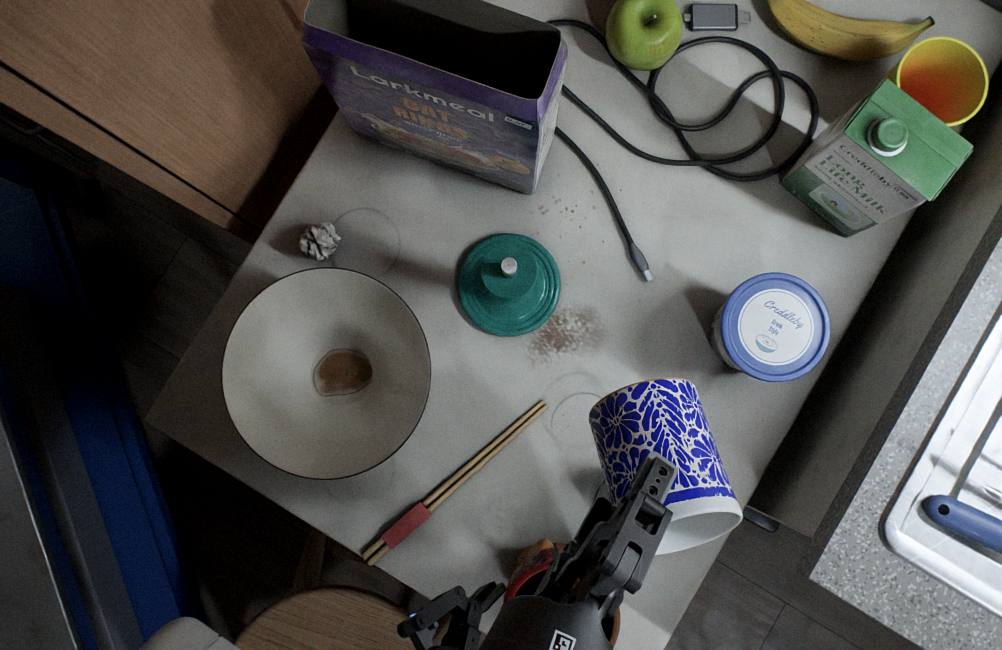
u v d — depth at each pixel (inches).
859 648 65.21
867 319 39.74
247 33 31.71
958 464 30.63
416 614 28.69
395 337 35.76
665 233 38.07
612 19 36.46
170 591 56.93
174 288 67.09
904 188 30.98
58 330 58.18
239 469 37.26
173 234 67.40
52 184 59.95
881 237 38.09
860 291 37.91
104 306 66.97
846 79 38.61
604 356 37.66
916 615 30.33
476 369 37.61
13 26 21.15
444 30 30.75
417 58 34.60
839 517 30.84
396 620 47.98
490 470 37.29
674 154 38.34
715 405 37.52
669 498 24.19
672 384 25.90
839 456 33.90
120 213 67.51
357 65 28.31
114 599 54.90
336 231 38.04
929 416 30.85
